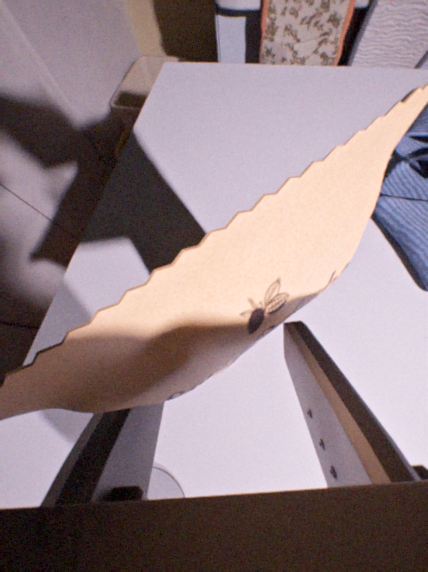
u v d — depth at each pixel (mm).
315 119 260
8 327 760
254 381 181
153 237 234
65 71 765
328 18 435
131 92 986
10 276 738
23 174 722
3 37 609
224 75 302
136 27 1037
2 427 191
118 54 984
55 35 712
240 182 244
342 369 177
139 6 966
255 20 506
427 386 167
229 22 519
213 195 242
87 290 223
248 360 187
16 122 677
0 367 756
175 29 1014
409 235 189
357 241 51
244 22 513
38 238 809
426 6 400
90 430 54
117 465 52
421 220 195
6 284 730
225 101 286
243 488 160
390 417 164
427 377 169
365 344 181
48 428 187
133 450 60
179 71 315
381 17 423
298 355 74
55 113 789
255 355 187
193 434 174
